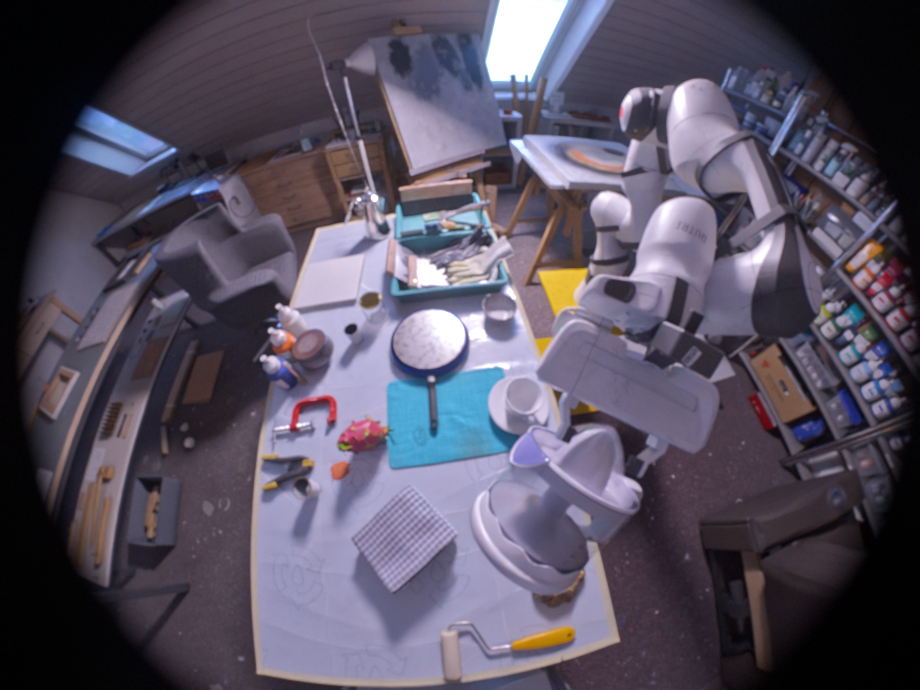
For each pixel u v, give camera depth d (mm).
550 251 2105
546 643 360
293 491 486
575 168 1226
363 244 1032
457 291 828
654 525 1032
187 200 2200
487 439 609
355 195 2124
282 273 1298
